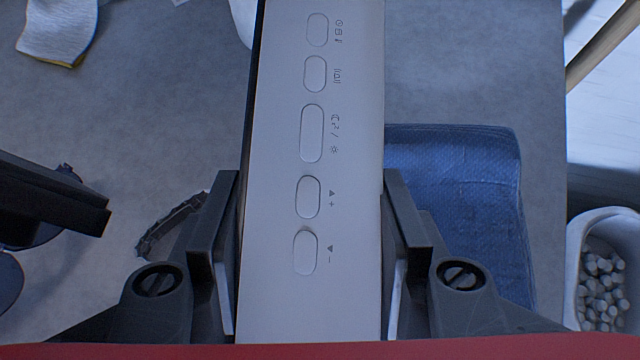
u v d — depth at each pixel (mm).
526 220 342
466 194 340
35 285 316
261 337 94
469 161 335
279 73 109
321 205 103
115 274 321
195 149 354
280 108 107
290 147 105
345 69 112
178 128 360
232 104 367
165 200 340
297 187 103
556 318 319
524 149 362
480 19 402
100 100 366
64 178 81
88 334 71
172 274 82
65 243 327
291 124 107
